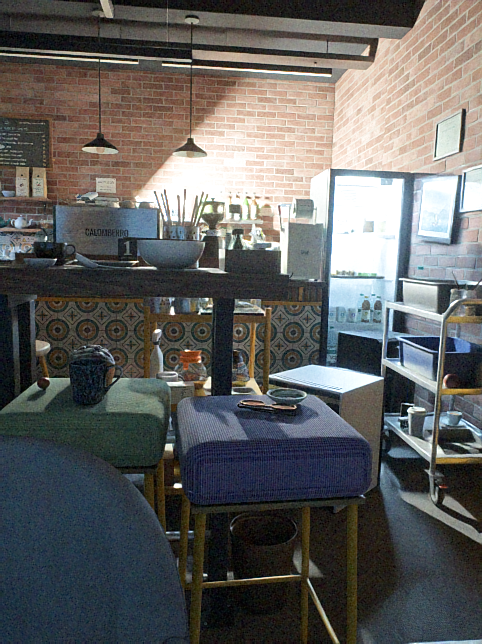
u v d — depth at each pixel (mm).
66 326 3632
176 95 5645
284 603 1652
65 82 5511
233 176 5831
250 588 1602
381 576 1826
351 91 5243
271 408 1204
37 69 5467
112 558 666
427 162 3559
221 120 5732
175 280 1328
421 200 3586
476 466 2825
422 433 2694
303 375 2453
